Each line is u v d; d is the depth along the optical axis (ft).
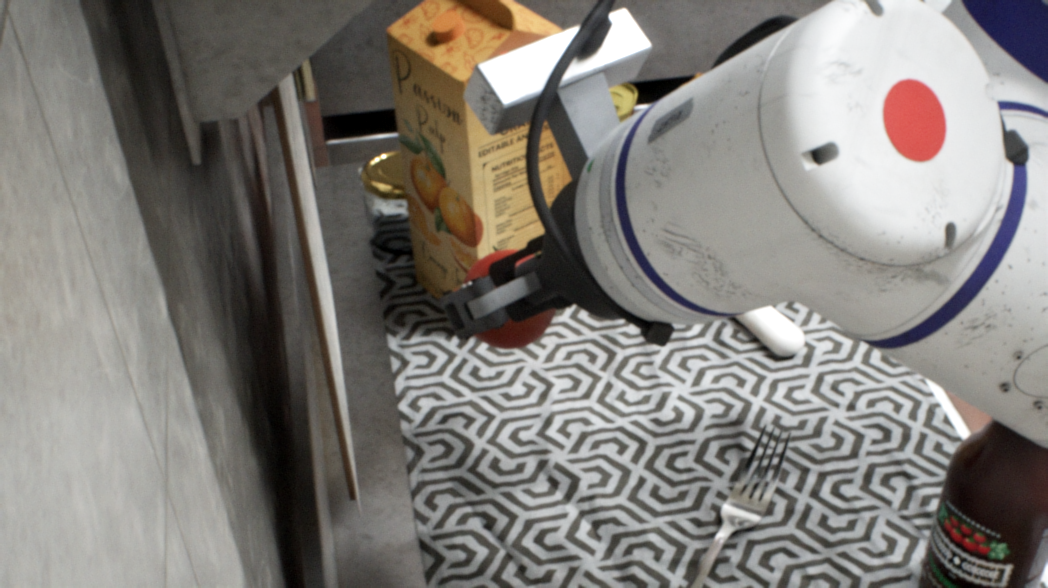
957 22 2.009
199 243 1.910
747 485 2.740
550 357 3.063
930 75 1.562
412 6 3.744
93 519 0.967
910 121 1.542
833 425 2.901
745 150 1.564
